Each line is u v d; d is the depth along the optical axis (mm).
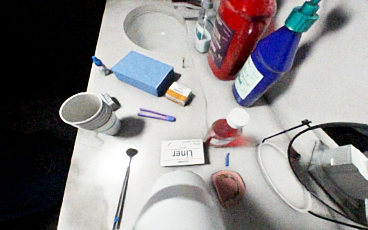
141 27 709
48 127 1218
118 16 584
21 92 1223
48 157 773
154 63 391
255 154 335
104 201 257
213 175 285
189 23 618
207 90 426
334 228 272
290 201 283
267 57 263
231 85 448
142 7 663
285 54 242
